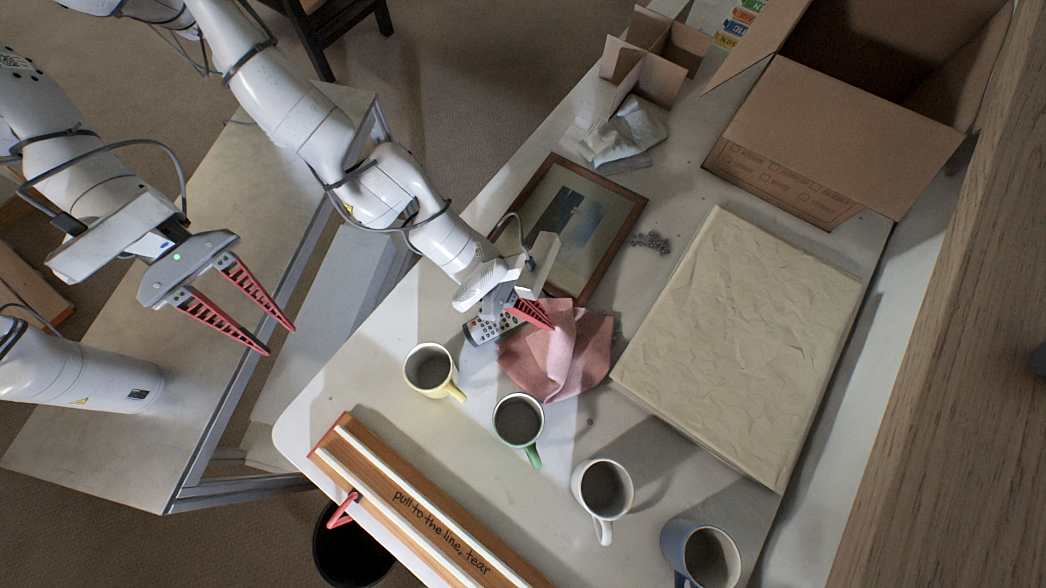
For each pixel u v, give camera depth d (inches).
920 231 30.39
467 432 26.86
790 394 26.74
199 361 28.58
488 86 79.09
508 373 27.83
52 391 21.55
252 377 57.19
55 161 14.75
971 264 11.51
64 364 21.72
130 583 47.82
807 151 25.07
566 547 24.35
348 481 24.27
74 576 48.08
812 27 35.59
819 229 32.94
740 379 27.12
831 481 23.55
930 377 10.27
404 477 25.13
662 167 35.34
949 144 23.04
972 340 10.65
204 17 14.03
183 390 27.80
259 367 57.74
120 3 14.39
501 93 78.38
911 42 32.57
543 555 24.19
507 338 29.36
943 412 9.94
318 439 26.68
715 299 29.35
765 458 25.23
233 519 50.40
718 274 30.12
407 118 75.88
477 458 26.25
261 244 32.21
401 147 18.62
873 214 33.51
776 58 25.30
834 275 30.11
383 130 41.70
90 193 15.13
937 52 32.13
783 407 26.42
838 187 24.69
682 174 35.05
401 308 30.24
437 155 72.51
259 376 57.25
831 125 24.63
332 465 24.59
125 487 25.48
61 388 21.83
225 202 33.75
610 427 27.00
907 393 10.40
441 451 26.41
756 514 25.04
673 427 26.59
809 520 23.29
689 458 26.27
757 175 32.60
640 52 35.12
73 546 49.26
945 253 12.28
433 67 81.09
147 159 72.06
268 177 34.74
